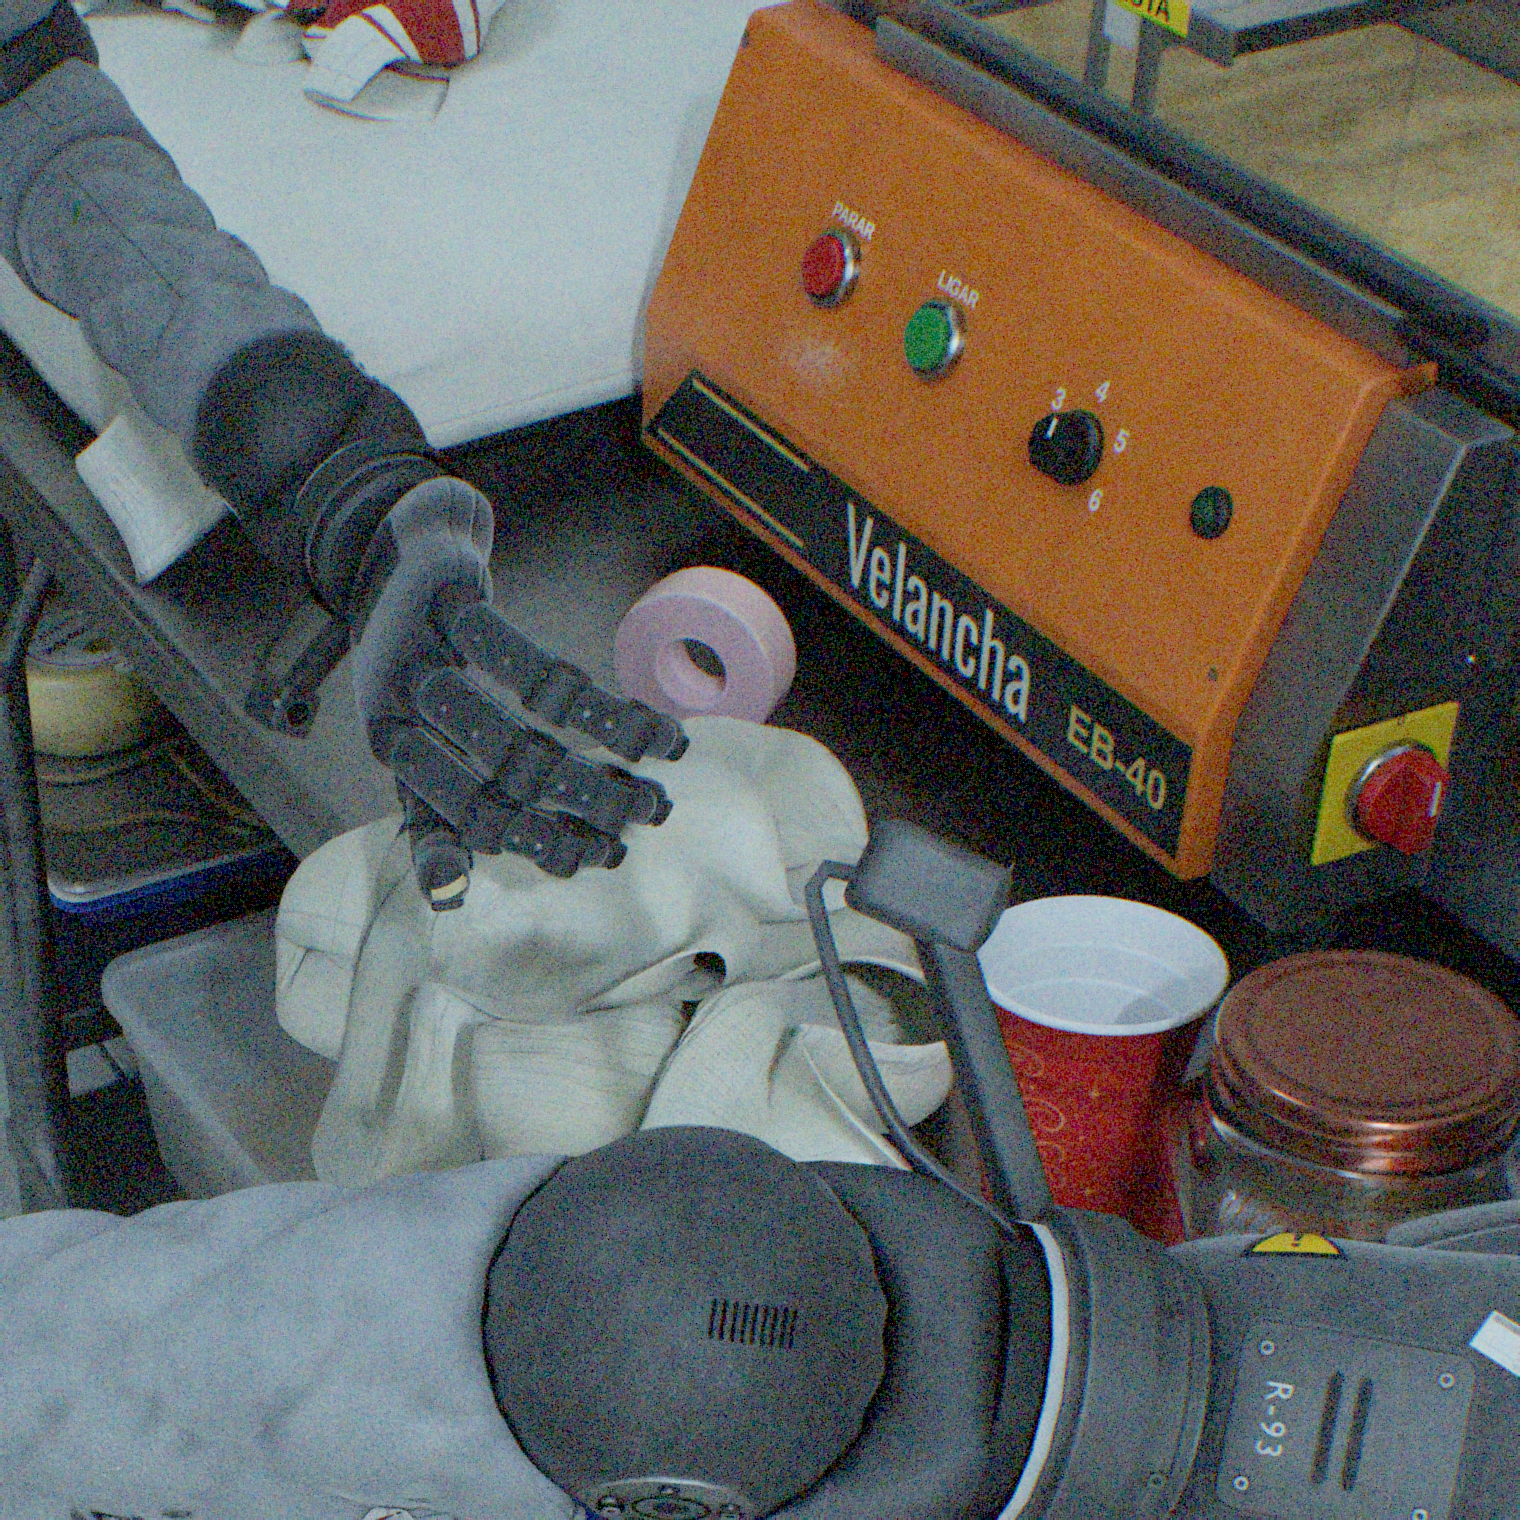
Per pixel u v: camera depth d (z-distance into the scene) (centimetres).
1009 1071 61.9
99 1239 64.3
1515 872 116.2
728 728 123.5
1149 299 119.3
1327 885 118.7
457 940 122.8
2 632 187.0
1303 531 113.6
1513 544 111.3
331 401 118.0
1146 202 120.7
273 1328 61.2
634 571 147.3
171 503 146.4
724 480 143.1
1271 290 115.8
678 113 158.7
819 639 142.3
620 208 151.9
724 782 116.8
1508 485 110.7
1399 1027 95.7
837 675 140.0
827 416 134.7
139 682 237.9
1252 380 115.2
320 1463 61.1
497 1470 60.0
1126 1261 59.2
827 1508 59.1
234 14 170.6
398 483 113.9
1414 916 125.1
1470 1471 58.7
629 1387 57.4
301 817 136.3
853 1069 110.6
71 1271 63.9
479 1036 114.6
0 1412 64.1
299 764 136.3
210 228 128.2
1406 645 113.1
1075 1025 101.8
